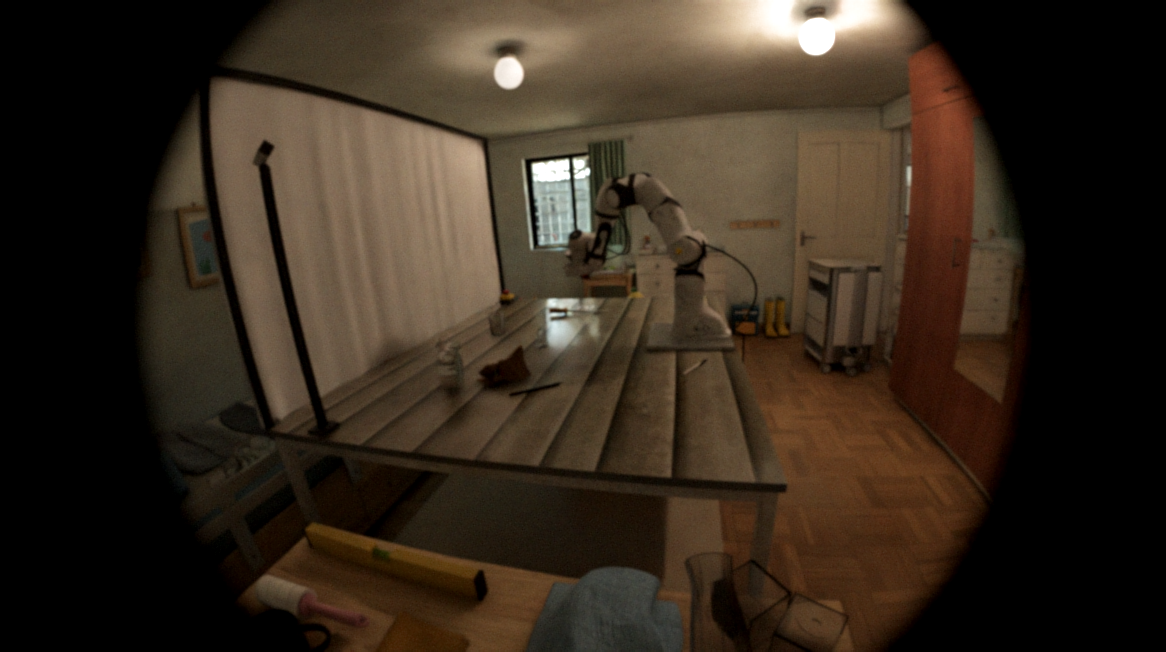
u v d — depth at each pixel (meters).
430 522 1.520
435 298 1.827
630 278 4.122
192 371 1.759
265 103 0.981
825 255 3.834
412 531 1.472
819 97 3.254
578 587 0.533
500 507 1.593
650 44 2.110
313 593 0.571
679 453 0.807
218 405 1.894
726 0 1.611
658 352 1.390
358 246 1.365
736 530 1.650
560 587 0.611
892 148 3.450
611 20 1.795
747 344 3.905
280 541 1.279
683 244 1.325
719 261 3.806
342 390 1.247
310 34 1.529
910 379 2.285
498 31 1.819
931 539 1.403
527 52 2.115
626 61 2.361
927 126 1.954
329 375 1.247
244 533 1.128
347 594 0.606
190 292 1.754
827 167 3.625
